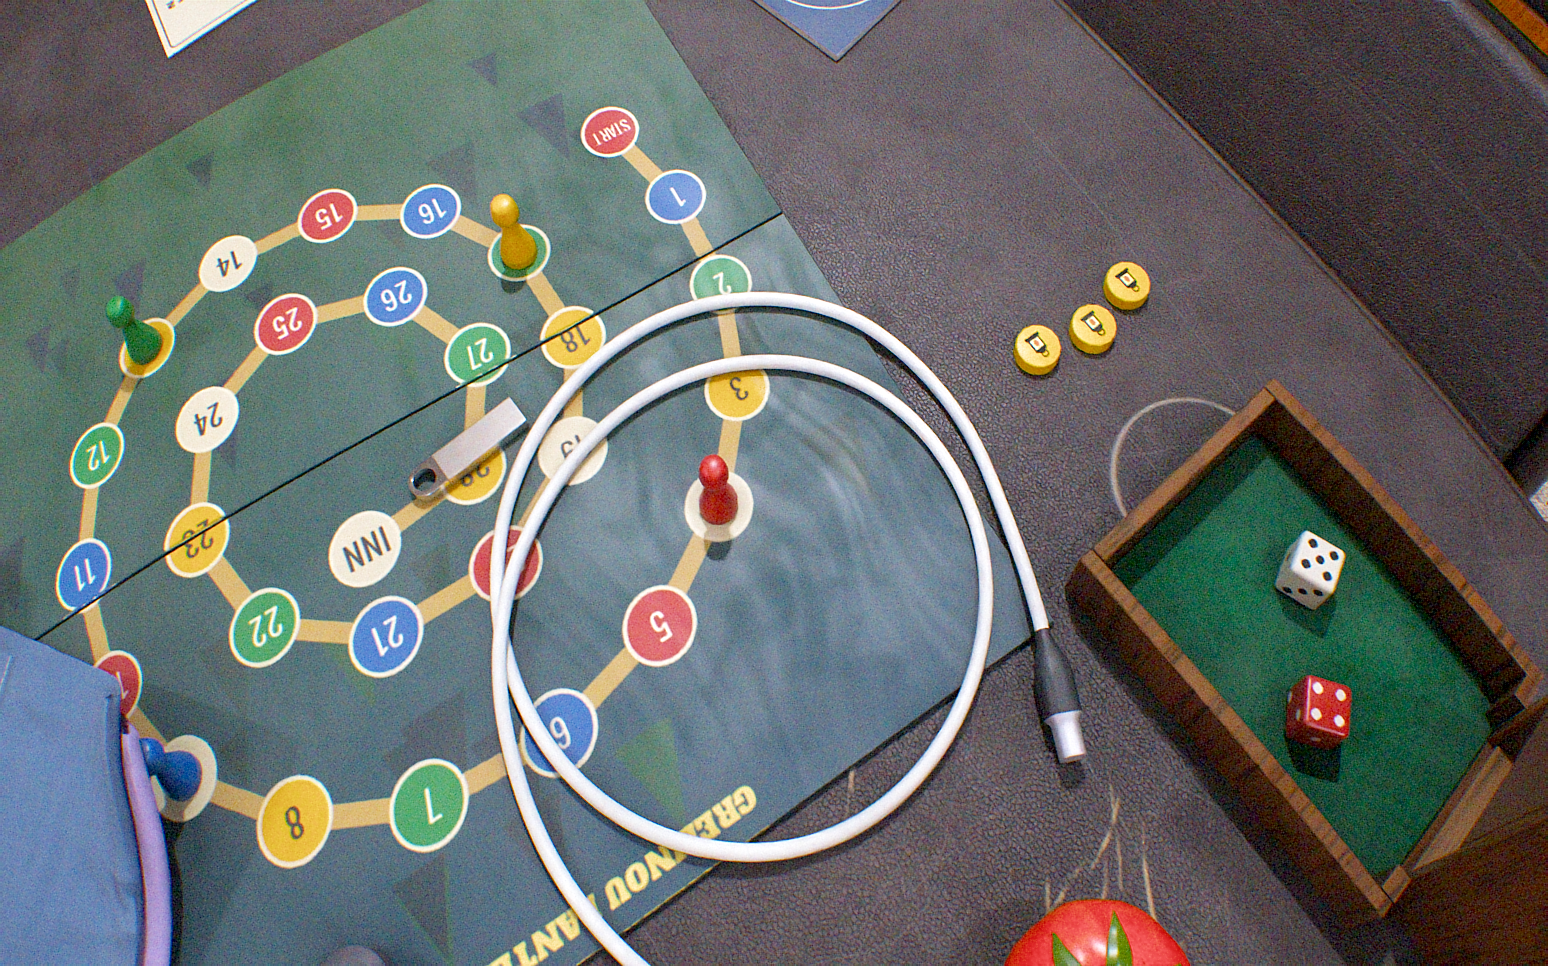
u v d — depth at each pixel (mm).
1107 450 374
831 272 411
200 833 316
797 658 339
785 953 304
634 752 327
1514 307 417
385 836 317
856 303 404
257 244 416
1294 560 333
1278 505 359
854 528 359
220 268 411
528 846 315
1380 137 447
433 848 315
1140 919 272
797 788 321
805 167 434
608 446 374
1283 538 353
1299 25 463
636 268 409
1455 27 407
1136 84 452
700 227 417
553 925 305
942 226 420
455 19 471
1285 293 403
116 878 291
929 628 343
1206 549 352
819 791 323
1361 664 334
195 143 442
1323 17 454
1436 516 361
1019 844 316
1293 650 336
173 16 483
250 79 462
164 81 465
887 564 353
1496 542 357
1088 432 378
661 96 448
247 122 446
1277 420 360
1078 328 391
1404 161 442
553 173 430
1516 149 400
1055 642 333
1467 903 265
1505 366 426
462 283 406
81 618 347
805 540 357
